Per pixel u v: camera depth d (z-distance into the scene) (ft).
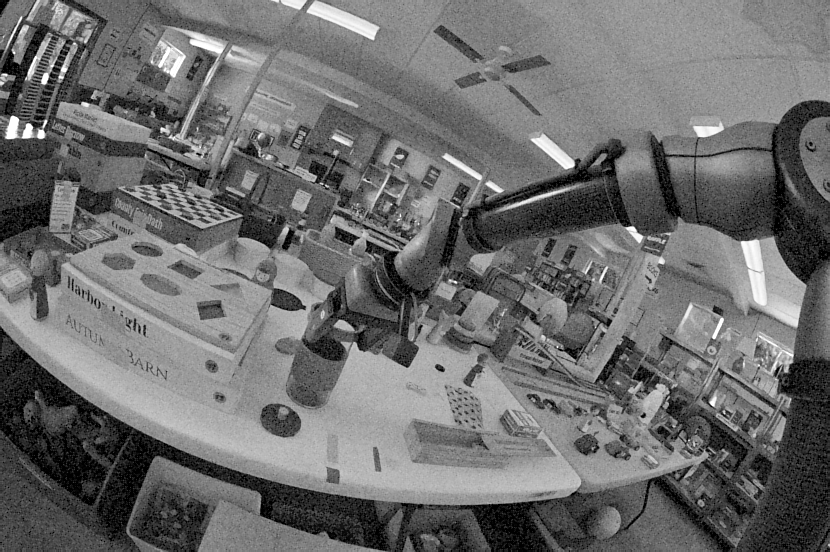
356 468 1.216
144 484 1.589
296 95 20.316
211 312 1.175
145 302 0.889
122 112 6.398
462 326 3.482
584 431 2.770
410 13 6.507
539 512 3.105
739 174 0.257
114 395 0.731
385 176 24.603
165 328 0.908
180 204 2.015
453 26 6.487
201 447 0.890
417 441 1.467
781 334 8.304
